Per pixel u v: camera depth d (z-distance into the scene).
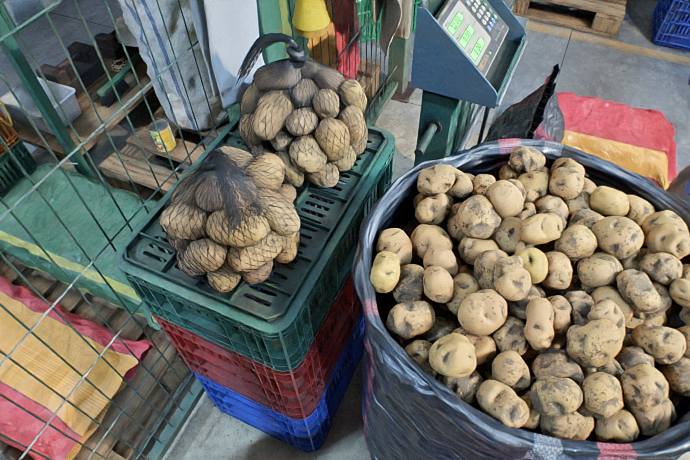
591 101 1.955
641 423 0.603
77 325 1.316
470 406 0.597
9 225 1.534
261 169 0.781
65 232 1.512
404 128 2.225
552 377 0.593
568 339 0.625
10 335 1.298
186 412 1.388
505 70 1.265
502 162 0.899
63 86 1.965
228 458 1.381
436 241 0.752
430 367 0.655
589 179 0.886
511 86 2.403
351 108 0.891
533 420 0.603
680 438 0.552
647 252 0.737
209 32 0.879
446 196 0.816
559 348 0.691
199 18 0.895
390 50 2.203
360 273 0.716
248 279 0.794
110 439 1.278
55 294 1.556
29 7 1.576
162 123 1.906
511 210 0.733
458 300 0.690
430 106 1.301
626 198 0.775
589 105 1.948
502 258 0.667
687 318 0.692
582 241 0.693
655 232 0.706
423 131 1.374
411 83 1.230
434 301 0.755
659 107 2.291
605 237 0.702
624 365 0.634
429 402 0.626
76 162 1.885
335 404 1.375
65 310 1.396
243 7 0.924
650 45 2.614
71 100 1.950
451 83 1.179
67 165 2.126
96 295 1.483
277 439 1.411
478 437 0.598
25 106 2.029
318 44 1.909
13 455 1.254
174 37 1.689
